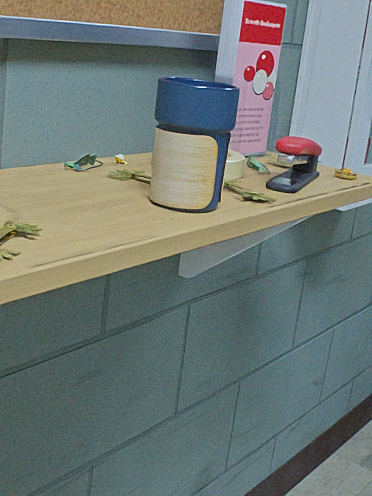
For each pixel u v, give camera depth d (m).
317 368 1.734
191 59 1.046
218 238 0.721
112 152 0.965
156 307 1.138
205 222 0.711
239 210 0.773
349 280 1.750
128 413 1.152
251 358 1.443
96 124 0.927
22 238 0.597
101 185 0.804
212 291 1.258
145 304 1.113
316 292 1.611
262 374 1.502
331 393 1.857
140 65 0.964
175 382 1.240
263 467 1.637
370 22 1.236
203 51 1.064
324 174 1.029
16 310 0.900
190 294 1.205
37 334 0.941
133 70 0.956
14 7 0.763
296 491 1.800
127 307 1.079
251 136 1.066
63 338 0.983
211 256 1.117
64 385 1.010
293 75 1.288
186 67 1.042
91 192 0.769
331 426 1.922
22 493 0.996
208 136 0.714
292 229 1.438
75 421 1.050
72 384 1.023
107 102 0.933
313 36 1.283
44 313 0.941
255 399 1.507
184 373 1.255
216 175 0.739
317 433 1.855
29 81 0.822
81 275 0.575
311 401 1.761
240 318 1.363
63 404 1.019
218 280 1.265
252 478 1.604
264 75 1.050
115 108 0.948
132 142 0.992
